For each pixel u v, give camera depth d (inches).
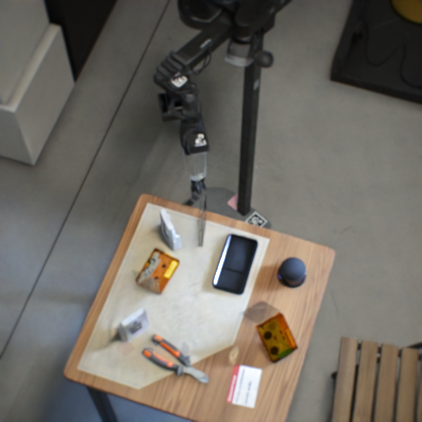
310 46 148.07
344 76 142.41
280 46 148.06
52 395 119.61
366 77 142.12
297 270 93.67
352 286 127.32
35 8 123.39
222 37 86.90
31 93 126.65
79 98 142.93
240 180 117.63
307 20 150.73
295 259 94.39
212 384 90.13
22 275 128.04
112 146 138.58
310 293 94.96
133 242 97.81
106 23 150.34
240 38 81.24
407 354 104.03
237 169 136.62
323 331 124.05
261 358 91.46
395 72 142.61
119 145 138.67
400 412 100.75
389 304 126.00
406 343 123.23
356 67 143.07
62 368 121.42
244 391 89.76
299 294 94.91
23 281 127.59
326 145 138.74
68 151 138.12
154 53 147.31
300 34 149.28
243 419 88.39
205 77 144.97
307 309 94.07
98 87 143.97
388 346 104.50
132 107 142.11
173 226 98.77
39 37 127.72
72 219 132.42
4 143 132.49
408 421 100.26
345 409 100.90
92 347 92.01
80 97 143.02
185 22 88.46
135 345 92.13
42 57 127.21
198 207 126.26
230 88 143.93
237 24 79.61
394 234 131.32
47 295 126.56
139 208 100.02
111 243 130.52
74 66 139.82
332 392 119.89
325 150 138.30
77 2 132.83
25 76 125.60
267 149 138.37
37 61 126.87
